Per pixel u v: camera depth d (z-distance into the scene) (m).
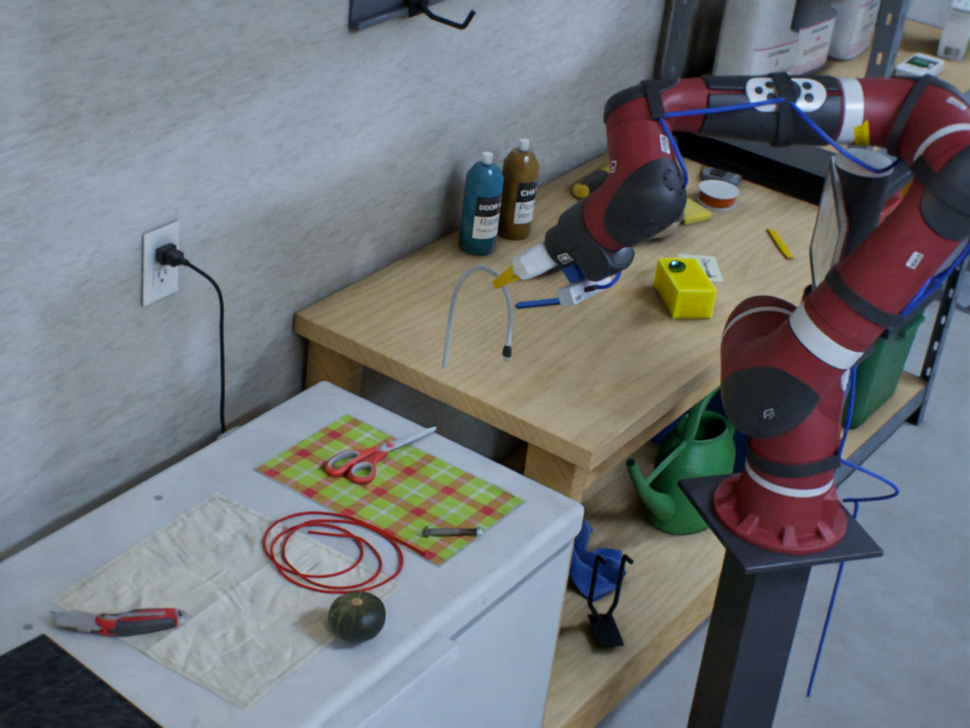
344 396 2.730
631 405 2.707
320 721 2.109
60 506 2.535
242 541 2.379
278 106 2.603
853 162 2.437
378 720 2.158
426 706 2.355
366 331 2.813
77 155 2.291
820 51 3.774
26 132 2.201
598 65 3.396
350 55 2.706
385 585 2.330
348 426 2.656
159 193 2.453
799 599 2.807
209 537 2.378
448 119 3.013
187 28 2.375
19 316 2.315
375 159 2.871
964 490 4.302
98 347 2.470
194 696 2.108
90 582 2.270
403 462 2.588
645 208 2.214
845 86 2.326
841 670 3.647
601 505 3.600
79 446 2.518
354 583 2.327
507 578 2.410
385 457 2.594
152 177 2.428
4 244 2.243
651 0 3.479
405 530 2.442
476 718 2.515
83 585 2.263
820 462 2.641
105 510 2.407
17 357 2.341
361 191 2.872
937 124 2.272
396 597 2.312
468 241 3.080
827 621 2.943
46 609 2.216
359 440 2.626
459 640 2.364
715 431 3.629
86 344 2.446
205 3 2.386
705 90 2.287
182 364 2.646
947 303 4.407
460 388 2.693
